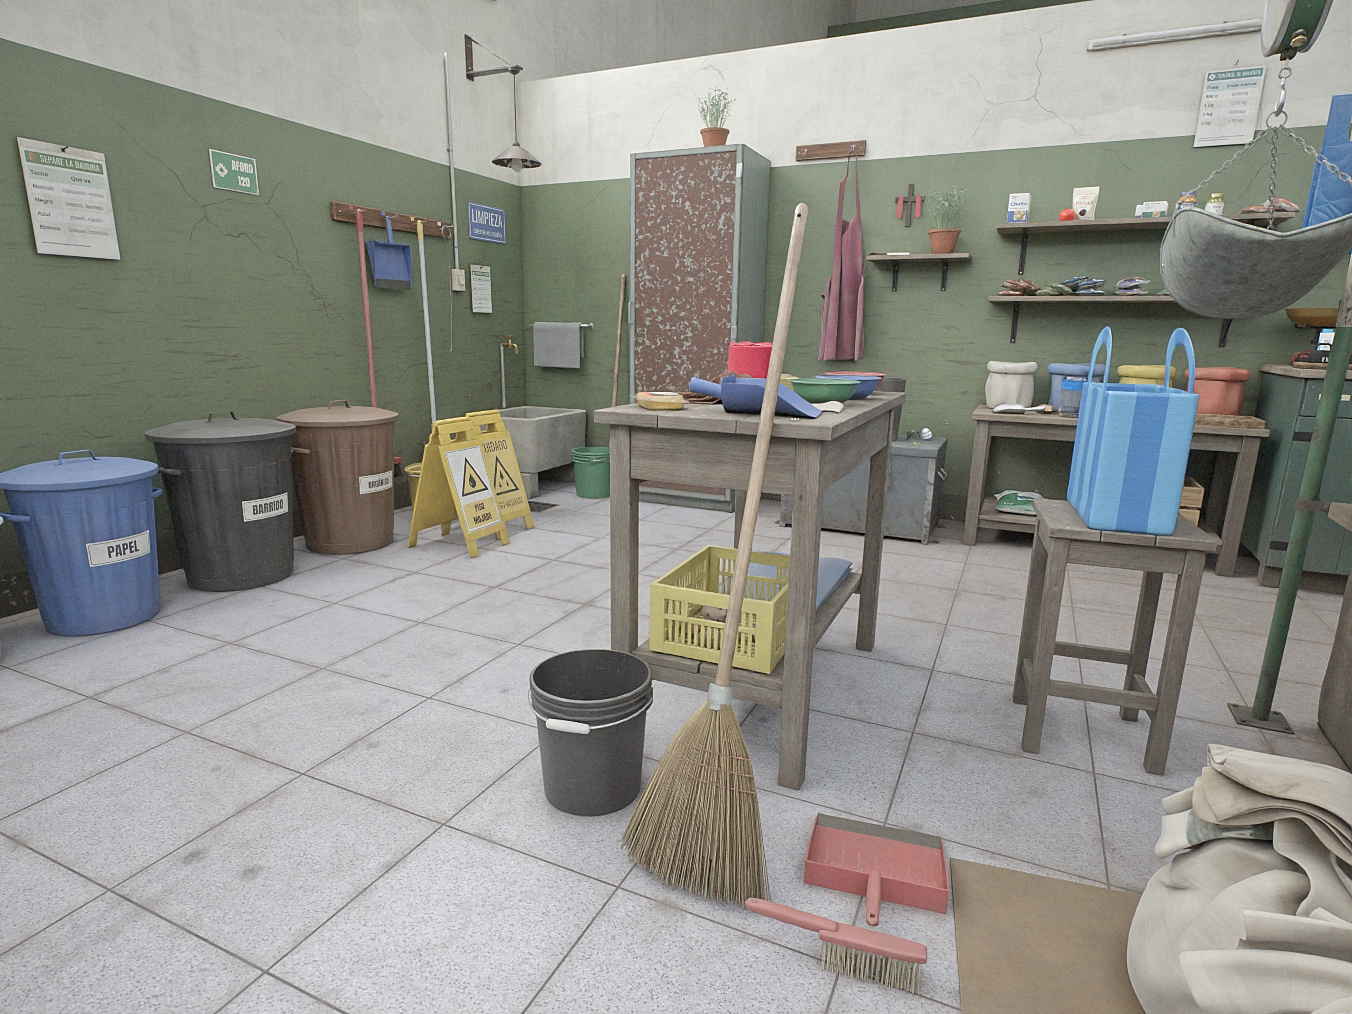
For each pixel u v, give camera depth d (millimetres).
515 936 1249
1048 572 1715
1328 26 3040
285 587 2876
